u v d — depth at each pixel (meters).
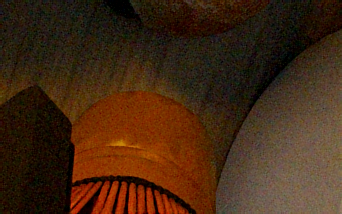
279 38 0.425
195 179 0.158
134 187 0.140
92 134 0.165
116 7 0.364
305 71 0.406
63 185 0.089
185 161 0.160
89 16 0.374
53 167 0.089
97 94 0.378
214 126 0.410
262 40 0.420
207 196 0.159
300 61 0.418
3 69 0.356
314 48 0.423
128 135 0.161
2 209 0.080
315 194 0.352
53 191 0.086
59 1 0.366
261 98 0.415
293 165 0.370
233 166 0.404
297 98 0.393
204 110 0.407
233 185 0.399
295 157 0.371
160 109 0.176
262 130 0.399
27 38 0.360
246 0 0.353
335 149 0.353
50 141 0.093
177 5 0.348
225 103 0.412
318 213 0.347
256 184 0.385
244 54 0.415
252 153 0.396
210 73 0.407
